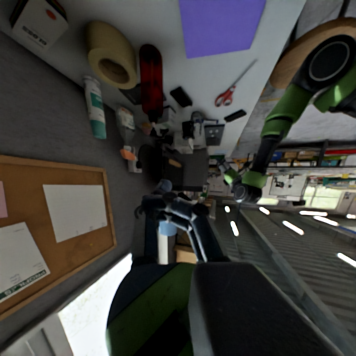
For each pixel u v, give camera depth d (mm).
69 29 275
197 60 336
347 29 467
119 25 265
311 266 3570
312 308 2241
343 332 1713
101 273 607
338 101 288
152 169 1012
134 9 240
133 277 69
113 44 274
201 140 982
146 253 87
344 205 8675
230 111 571
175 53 320
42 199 379
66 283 480
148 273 70
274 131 336
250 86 421
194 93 462
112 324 57
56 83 390
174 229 1077
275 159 3853
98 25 260
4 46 294
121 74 361
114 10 242
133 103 519
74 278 507
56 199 412
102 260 631
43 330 531
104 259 643
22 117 332
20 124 330
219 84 416
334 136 2914
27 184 346
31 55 335
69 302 472
